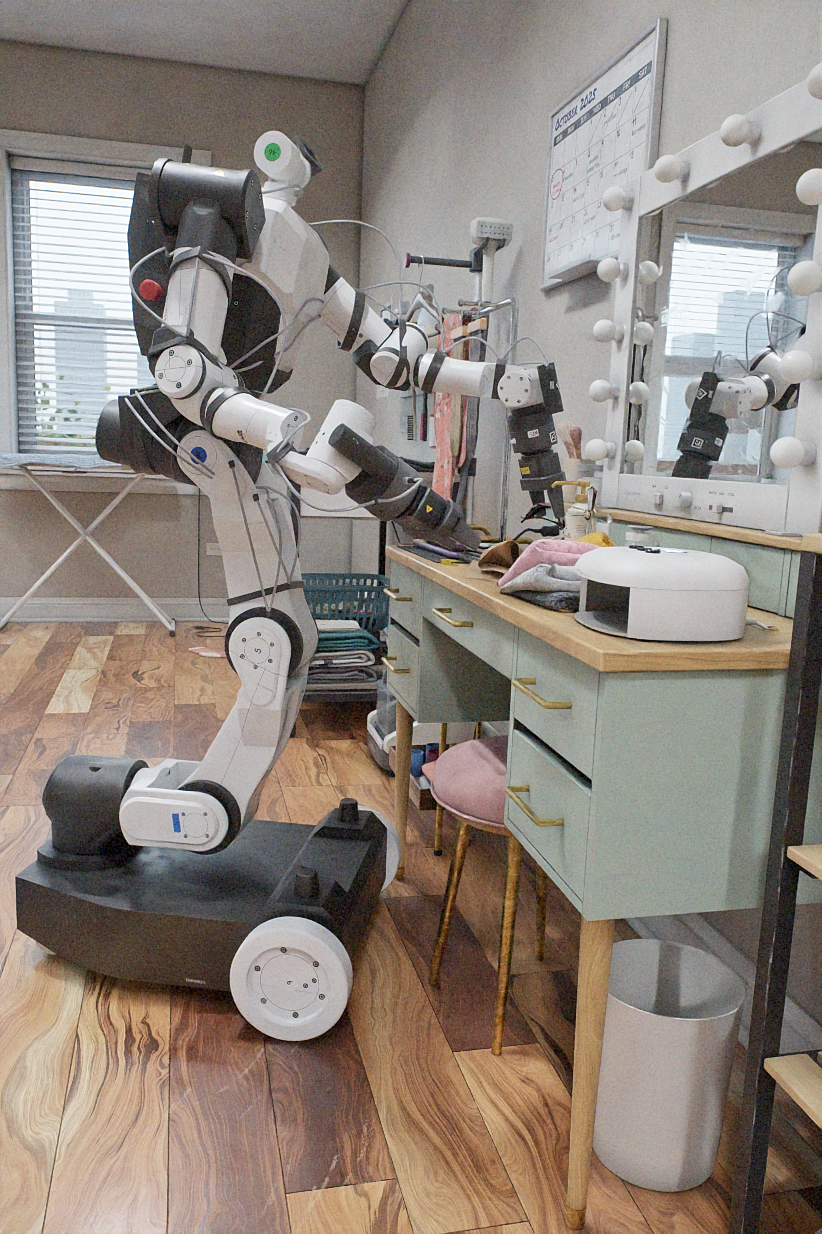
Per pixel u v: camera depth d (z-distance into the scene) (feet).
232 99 16.351
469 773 5.219
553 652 4.013
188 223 4.690
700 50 6.009
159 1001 5.604
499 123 9.763
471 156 10.695
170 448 5.373
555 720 3.992
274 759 6.170
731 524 5.074
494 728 9.943
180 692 12.572
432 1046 5.280
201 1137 4.518
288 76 16.486
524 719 4.350
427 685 6.254
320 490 4.500
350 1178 4.300
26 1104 4.696
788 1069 3.366
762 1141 3.496
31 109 15.705
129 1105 4.717
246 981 5.237
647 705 3.582
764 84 5.355
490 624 4.822
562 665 3.919
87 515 16.973
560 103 8.207
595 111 7.396
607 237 7.196
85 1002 5.566
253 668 5.606
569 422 7.186
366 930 6.528
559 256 8.101
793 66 5.102
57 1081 4.872
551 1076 5.063
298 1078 4.968
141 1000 5.607
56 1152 4.391
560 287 8.213
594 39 7.537
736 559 4.775
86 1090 4.813
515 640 4.465
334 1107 4.760
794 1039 5.030
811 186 4.173
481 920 6.731
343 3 13.733
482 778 5.148
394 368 6.228
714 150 5.230
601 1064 4.365
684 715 3.624
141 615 17.431
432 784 5.575
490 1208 4.160
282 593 5.669
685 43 6.187
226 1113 4.687
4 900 6.751
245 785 5.897
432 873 7.453
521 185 9.141
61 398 16.883
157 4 13.991
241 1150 4.445
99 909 5.561
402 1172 4.348
